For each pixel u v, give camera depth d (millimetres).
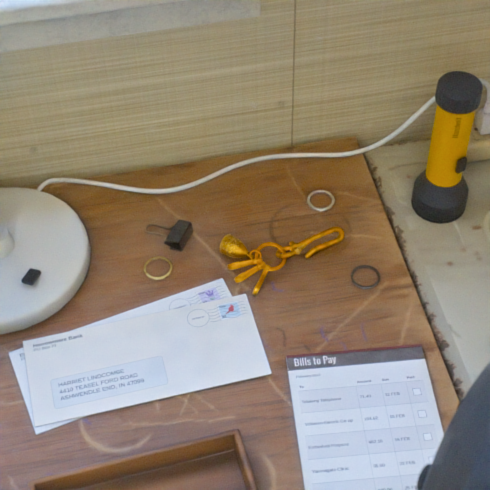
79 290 1131
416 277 1158
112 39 1114
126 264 1154
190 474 978
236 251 1139
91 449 1005
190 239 1175
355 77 1223
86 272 1141
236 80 1191
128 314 1107
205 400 1038
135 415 1028
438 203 1188
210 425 1019
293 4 1126
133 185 1232
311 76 1209
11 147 1201
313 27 1155
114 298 1123
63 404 1034
